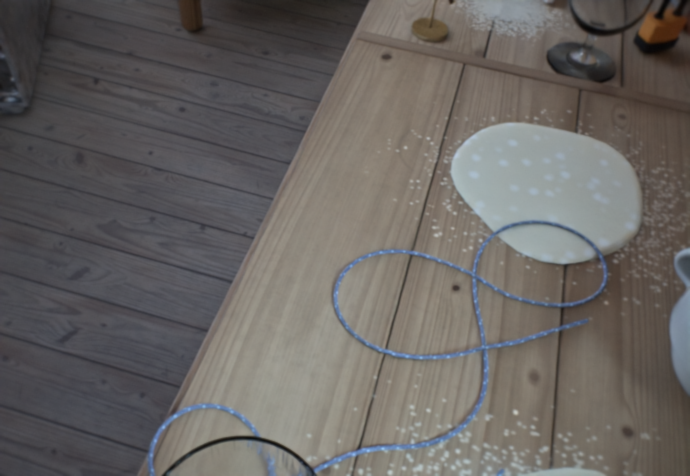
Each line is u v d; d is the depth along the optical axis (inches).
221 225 64.58
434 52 28.52
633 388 18.76
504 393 18.34
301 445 16.96
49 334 55.62
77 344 55.21
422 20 31.24
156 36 83.49
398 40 28.90
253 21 87.26
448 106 26.25
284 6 90.08
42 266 59.95
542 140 25.14
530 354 19.21
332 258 20.92
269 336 18.93
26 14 72.73
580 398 18.43
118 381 53.36
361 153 24.15
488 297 20.40
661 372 19.16
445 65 27.98
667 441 17.82
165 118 73.89
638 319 20.30
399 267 20.89
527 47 30.77
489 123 25.75
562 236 22.08
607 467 17.23
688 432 18.03
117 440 50.31
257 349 18.63
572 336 19.72
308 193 22.66
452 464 16.95
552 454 17.40
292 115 75.90
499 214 22.52
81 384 52.98
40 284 58.71
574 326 19.95
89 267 60.25
